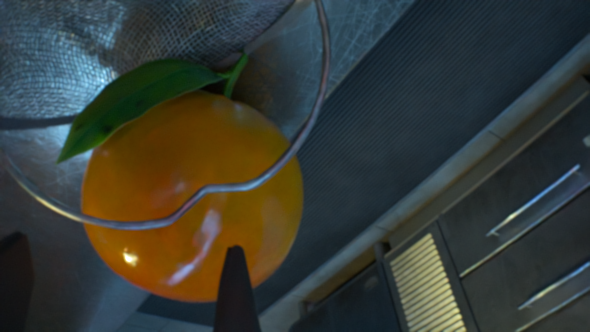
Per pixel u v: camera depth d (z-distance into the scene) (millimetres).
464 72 1361
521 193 1399
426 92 1401
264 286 2060
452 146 1581
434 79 1369
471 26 1251
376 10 170
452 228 1573
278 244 151
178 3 158
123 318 306
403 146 1549
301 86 190
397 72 1332
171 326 2231
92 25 159
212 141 138
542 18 1254
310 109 200
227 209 136
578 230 1208
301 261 1955
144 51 160
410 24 1227
